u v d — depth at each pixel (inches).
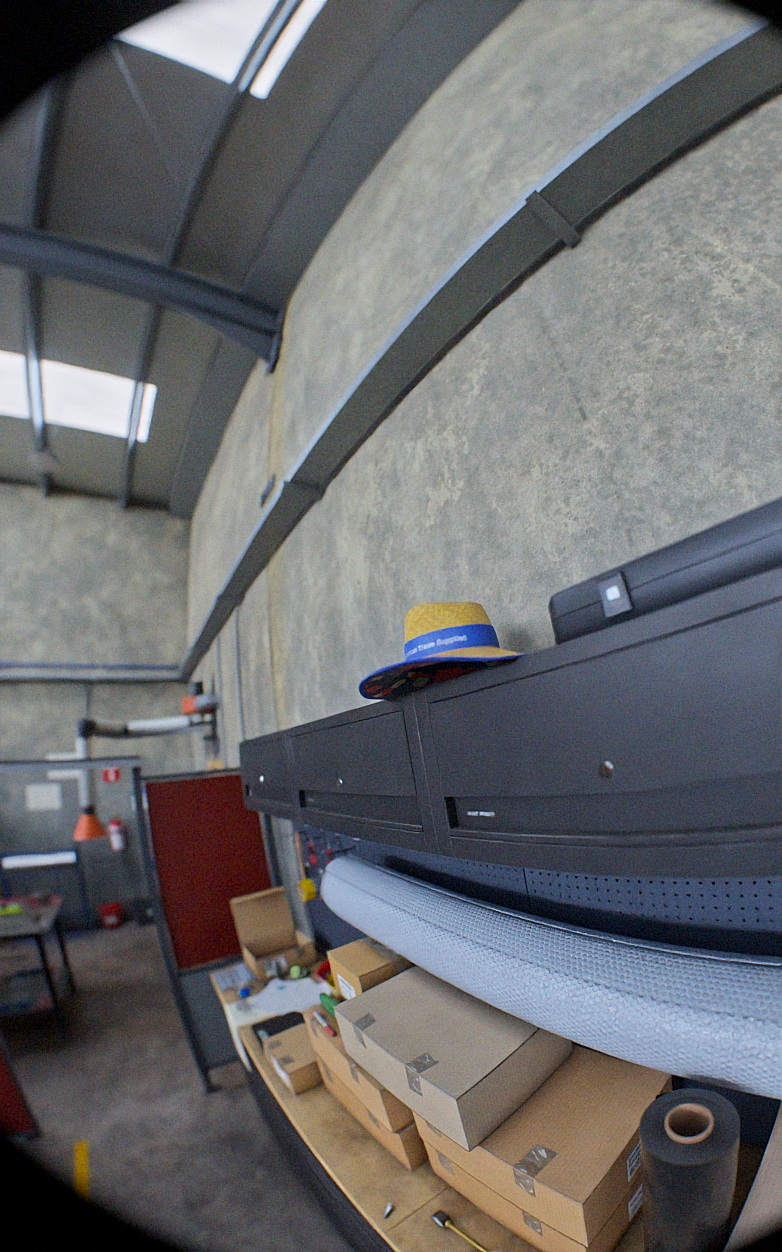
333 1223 24.77
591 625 22.95
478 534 43.40
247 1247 18.83
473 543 43.90
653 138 22.44
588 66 29.23
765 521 16.08
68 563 174.99
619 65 25.91
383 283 64.85
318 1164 23.59
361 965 34.31
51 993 59.67
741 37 11.20
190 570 220.87
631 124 21.36
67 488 179.56
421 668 35.06
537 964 23.17
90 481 181.54
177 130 56.11
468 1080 18.52
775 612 14.97
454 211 50.04
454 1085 18.18
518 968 23.71
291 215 88.98
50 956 96.23
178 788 76.45
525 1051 21.44
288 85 54.09
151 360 128.83
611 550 32.09
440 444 48.90
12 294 76.80
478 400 44.21
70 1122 31.66
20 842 123.57
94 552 186.72
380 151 75.25
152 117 49.80
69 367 117.10
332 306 83.50
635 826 19.92
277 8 31.92
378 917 35.72
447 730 29.98
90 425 148.39
